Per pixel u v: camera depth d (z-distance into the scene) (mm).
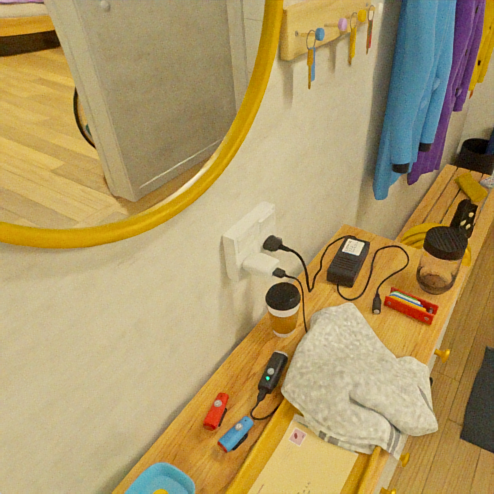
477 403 1686
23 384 442
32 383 451
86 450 561
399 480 1466
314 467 640
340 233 1095
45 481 518
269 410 720
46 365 459
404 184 1668
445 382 1764
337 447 664
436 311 885
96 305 492
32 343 434
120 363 563
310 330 785
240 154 640
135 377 601
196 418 705
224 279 721
